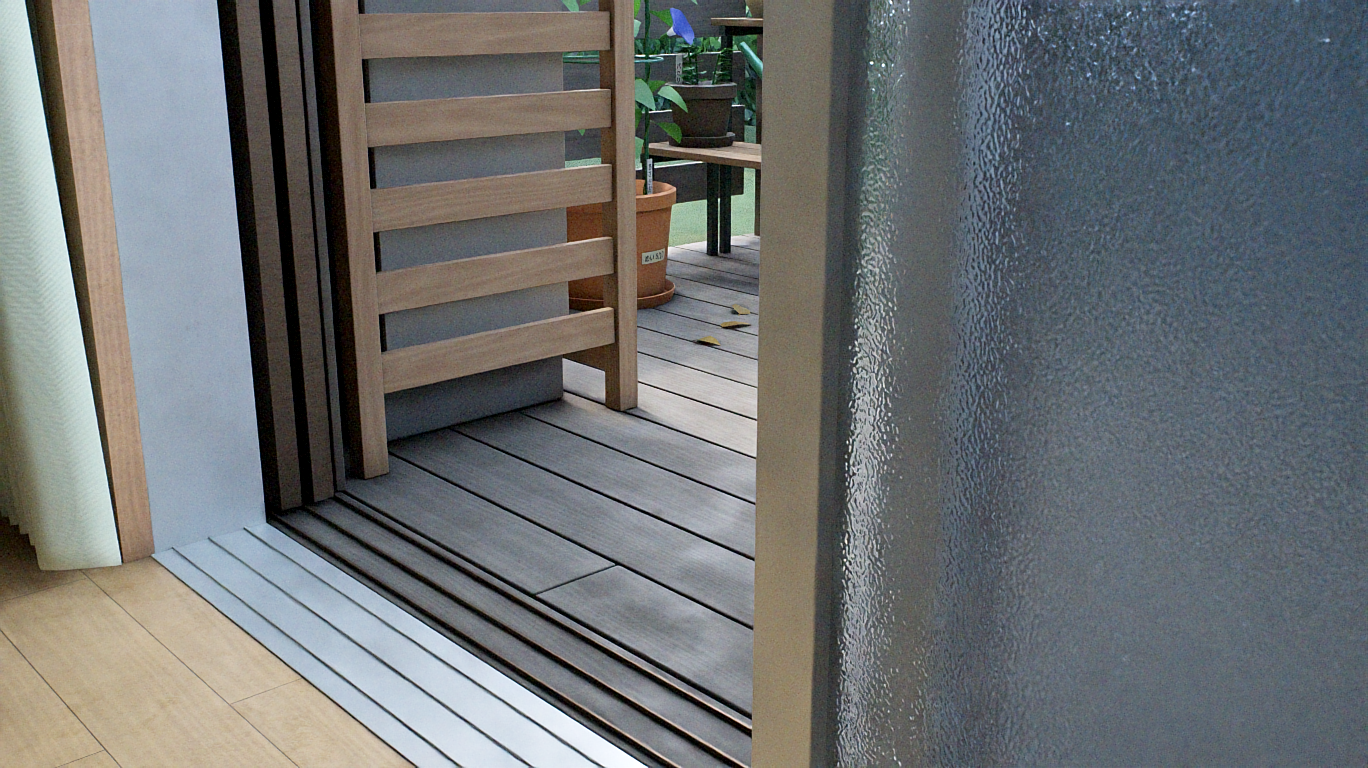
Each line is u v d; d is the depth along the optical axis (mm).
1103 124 546
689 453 1824
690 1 3182
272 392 1554
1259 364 516
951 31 592
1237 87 502
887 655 695
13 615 1347
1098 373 569
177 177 1421
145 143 1391
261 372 1562
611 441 1872
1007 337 601
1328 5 472
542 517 1601
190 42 1401
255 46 1455
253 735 1130
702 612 1355
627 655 1268
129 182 1388
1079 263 566
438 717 1154
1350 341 488
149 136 1392
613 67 1863
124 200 1389
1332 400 497
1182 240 530
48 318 1297
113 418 1428
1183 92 518
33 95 1243
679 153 2903
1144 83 529
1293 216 495
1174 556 559
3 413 1420
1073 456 587
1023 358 597
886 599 688
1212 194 517
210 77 1423
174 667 1243
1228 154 509
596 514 1610
